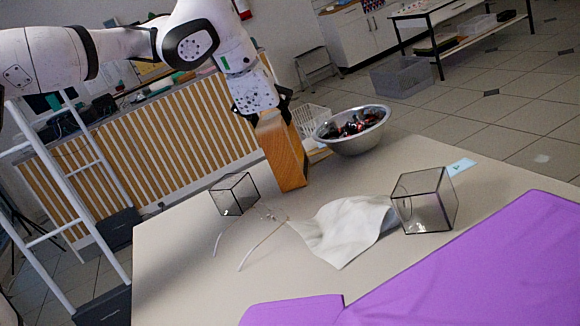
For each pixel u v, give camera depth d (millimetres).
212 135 3298
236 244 884
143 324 755
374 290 614
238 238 904
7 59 637
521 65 3436
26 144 1805
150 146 3151
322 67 5170
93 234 1997
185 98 3155
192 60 791
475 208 695
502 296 517
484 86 3337
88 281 2908
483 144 2552
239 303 707
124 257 3033
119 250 3165
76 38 705
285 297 677
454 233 660
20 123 1772
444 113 3171
